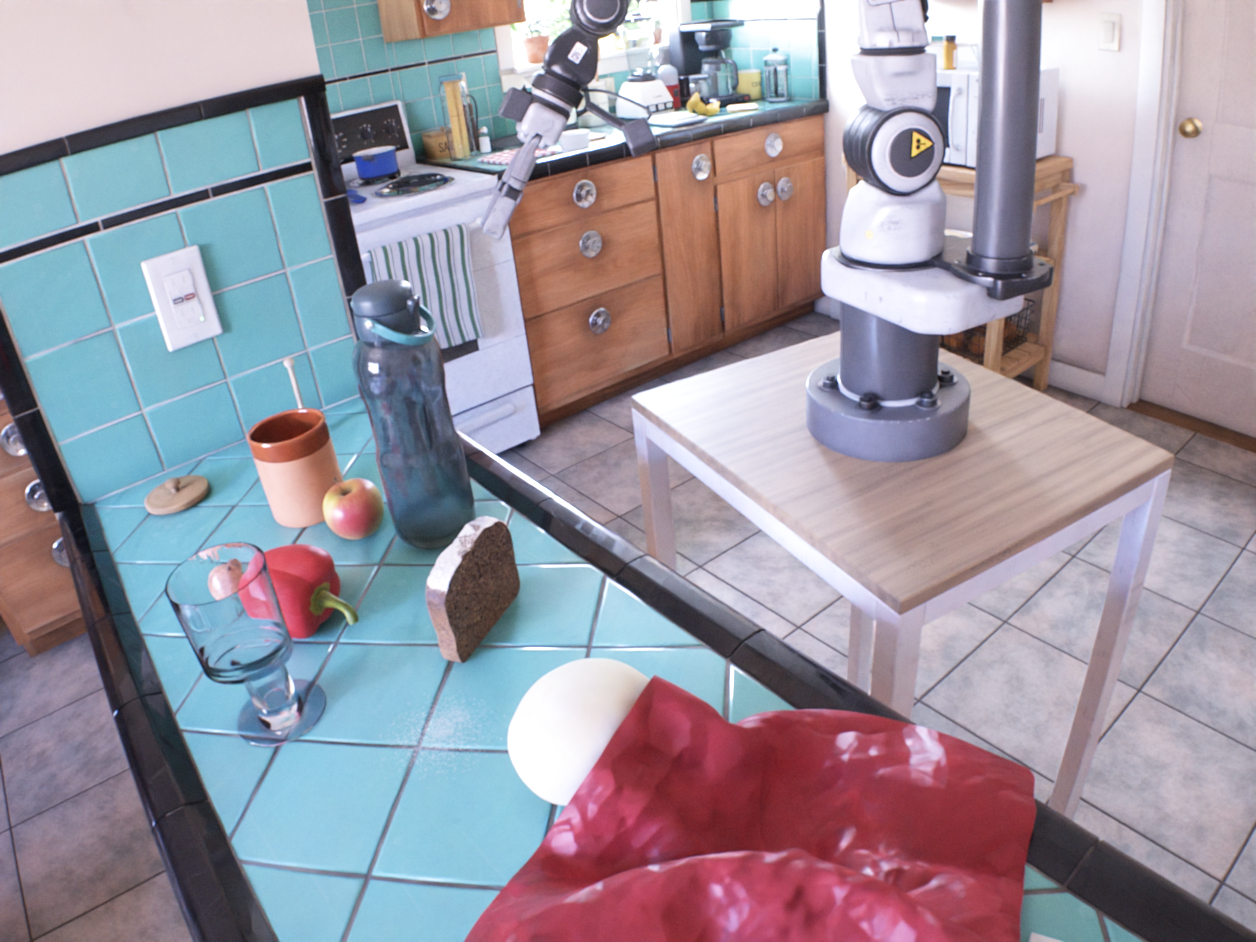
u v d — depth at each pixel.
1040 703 1.729
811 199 3.418
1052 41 2.478
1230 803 1.429
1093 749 0.999
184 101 0.913
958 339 2.750
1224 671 1.717
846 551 0.722
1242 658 1.740
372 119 2.750
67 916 1.450
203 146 0.938
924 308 0.727
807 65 3.269
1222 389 2.547
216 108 0.929
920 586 0.672
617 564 0.781
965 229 3.025
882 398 0.844
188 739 0.635
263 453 0.850
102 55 0.838
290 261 1.053
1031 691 1.762
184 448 1.044
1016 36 0.631
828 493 0.802
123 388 0.971
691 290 3.173
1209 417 2.617
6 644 2.223
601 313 2.945
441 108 2.951
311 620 0.717
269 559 0.724
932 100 0.726
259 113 0.965
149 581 0.831
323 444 0.878
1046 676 1.792
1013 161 0.681
